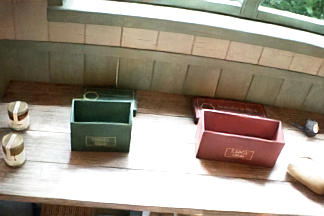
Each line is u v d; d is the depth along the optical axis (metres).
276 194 1.133
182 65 1.274
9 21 1.095
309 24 1.235
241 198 1.100
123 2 1.144
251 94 1.381
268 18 1.219
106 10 1.092
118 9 1.107
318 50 1.211
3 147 0.967
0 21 1.091
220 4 1.178
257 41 1.186
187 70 1.293
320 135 1.360
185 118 1.282
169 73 1.298
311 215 1.107
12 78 1.268
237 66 1.276
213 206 1.064
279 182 1.167
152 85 1.334
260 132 1.214
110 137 1.079
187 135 1.230
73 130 1.041
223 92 1.371
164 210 1.050
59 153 1.091
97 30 1.152
